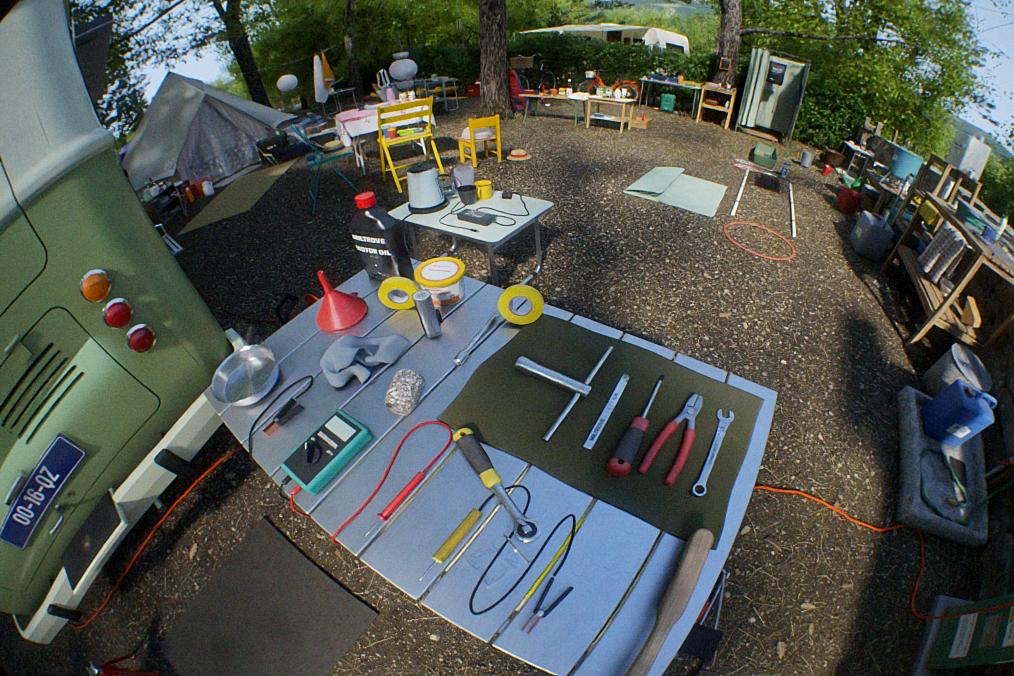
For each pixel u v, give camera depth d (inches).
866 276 76.48
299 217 98.99
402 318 27.45
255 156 173.80
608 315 63.72
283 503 38.79
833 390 50.57
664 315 63.48
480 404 21.84
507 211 58.11
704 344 58.75
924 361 54.21
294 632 26.31
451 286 26.70
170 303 25.85
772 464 42.60
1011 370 34.16
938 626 16.99
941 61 83.04
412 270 30.78
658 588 14.04
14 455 9.55
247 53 224.84
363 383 23.03
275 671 21.73
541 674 25.84
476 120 106.26
